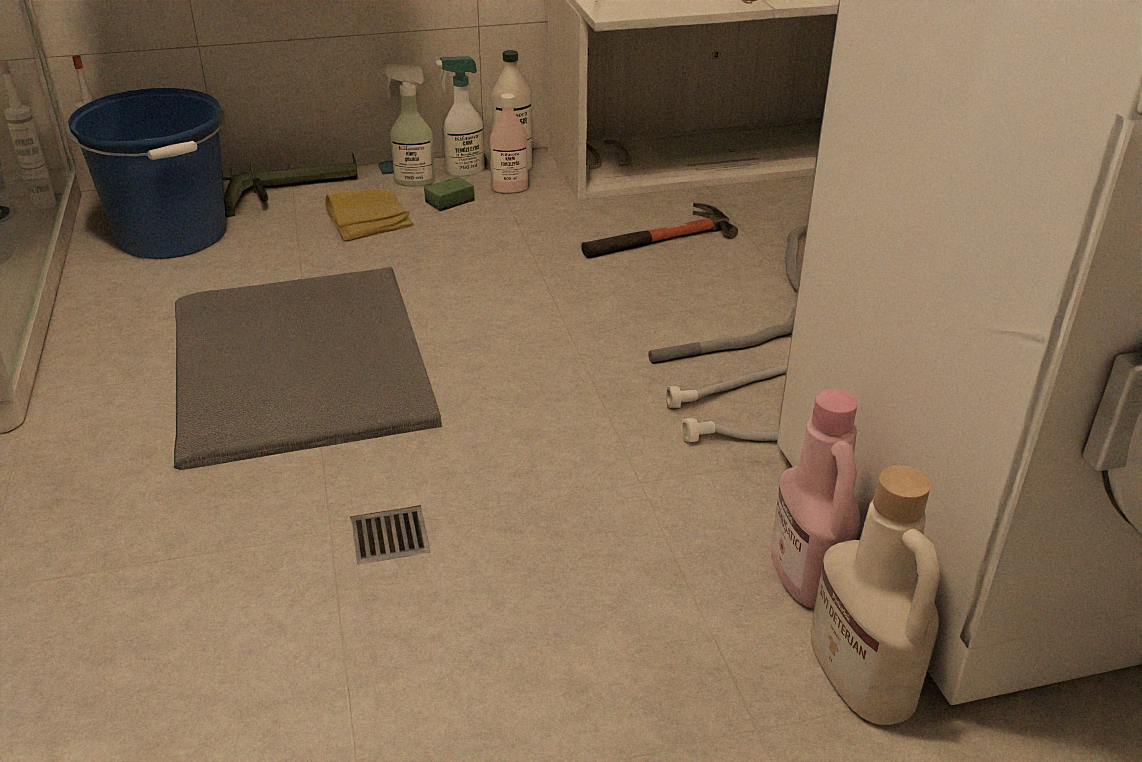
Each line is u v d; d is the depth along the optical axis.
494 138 2.372
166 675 1.327
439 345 1.930
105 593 1.438
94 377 1.845
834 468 1.331
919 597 1.156
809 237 1.462
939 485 1.225
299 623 1.396
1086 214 0.932
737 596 1.438
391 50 2.433
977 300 1.105
